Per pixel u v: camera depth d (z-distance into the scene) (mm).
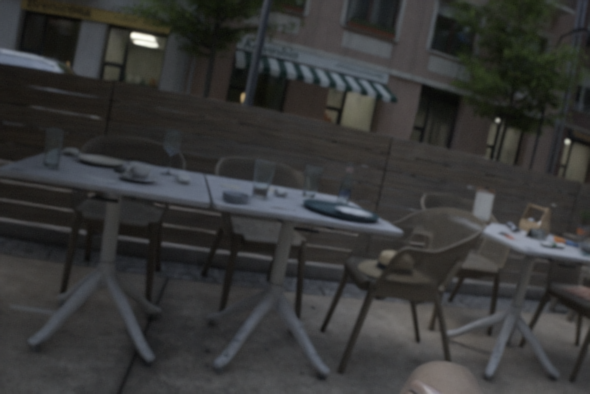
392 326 2787
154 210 2603
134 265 2919
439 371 369
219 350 2078
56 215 2923
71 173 1617
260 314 2028
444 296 3609
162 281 2767
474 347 2667
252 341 2238
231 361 2001
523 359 2594
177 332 2162
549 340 2994
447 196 3305
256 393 1788
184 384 1741
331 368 2117
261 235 2570
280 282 2095
